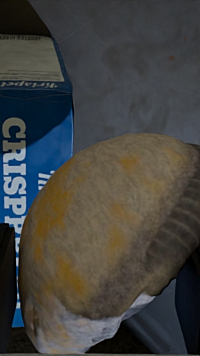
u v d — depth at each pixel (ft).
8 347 5.677
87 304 0.471
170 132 1.494
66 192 0.551
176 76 1.427
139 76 1.412
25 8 1.298
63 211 0.529
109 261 0.479
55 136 0.862
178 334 3.358
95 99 1.421
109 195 0.510
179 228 0.486
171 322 3.307
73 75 1.385
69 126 0.858
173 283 3.180
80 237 0.493
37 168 0.881
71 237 0.498
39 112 0.841
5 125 0.842
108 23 1.342
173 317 3.293
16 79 0.871
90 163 0.566
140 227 0.487
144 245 0.485
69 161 0.612
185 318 0.517
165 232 0.485
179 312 0.550
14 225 0.920
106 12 1.330
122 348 5.917
